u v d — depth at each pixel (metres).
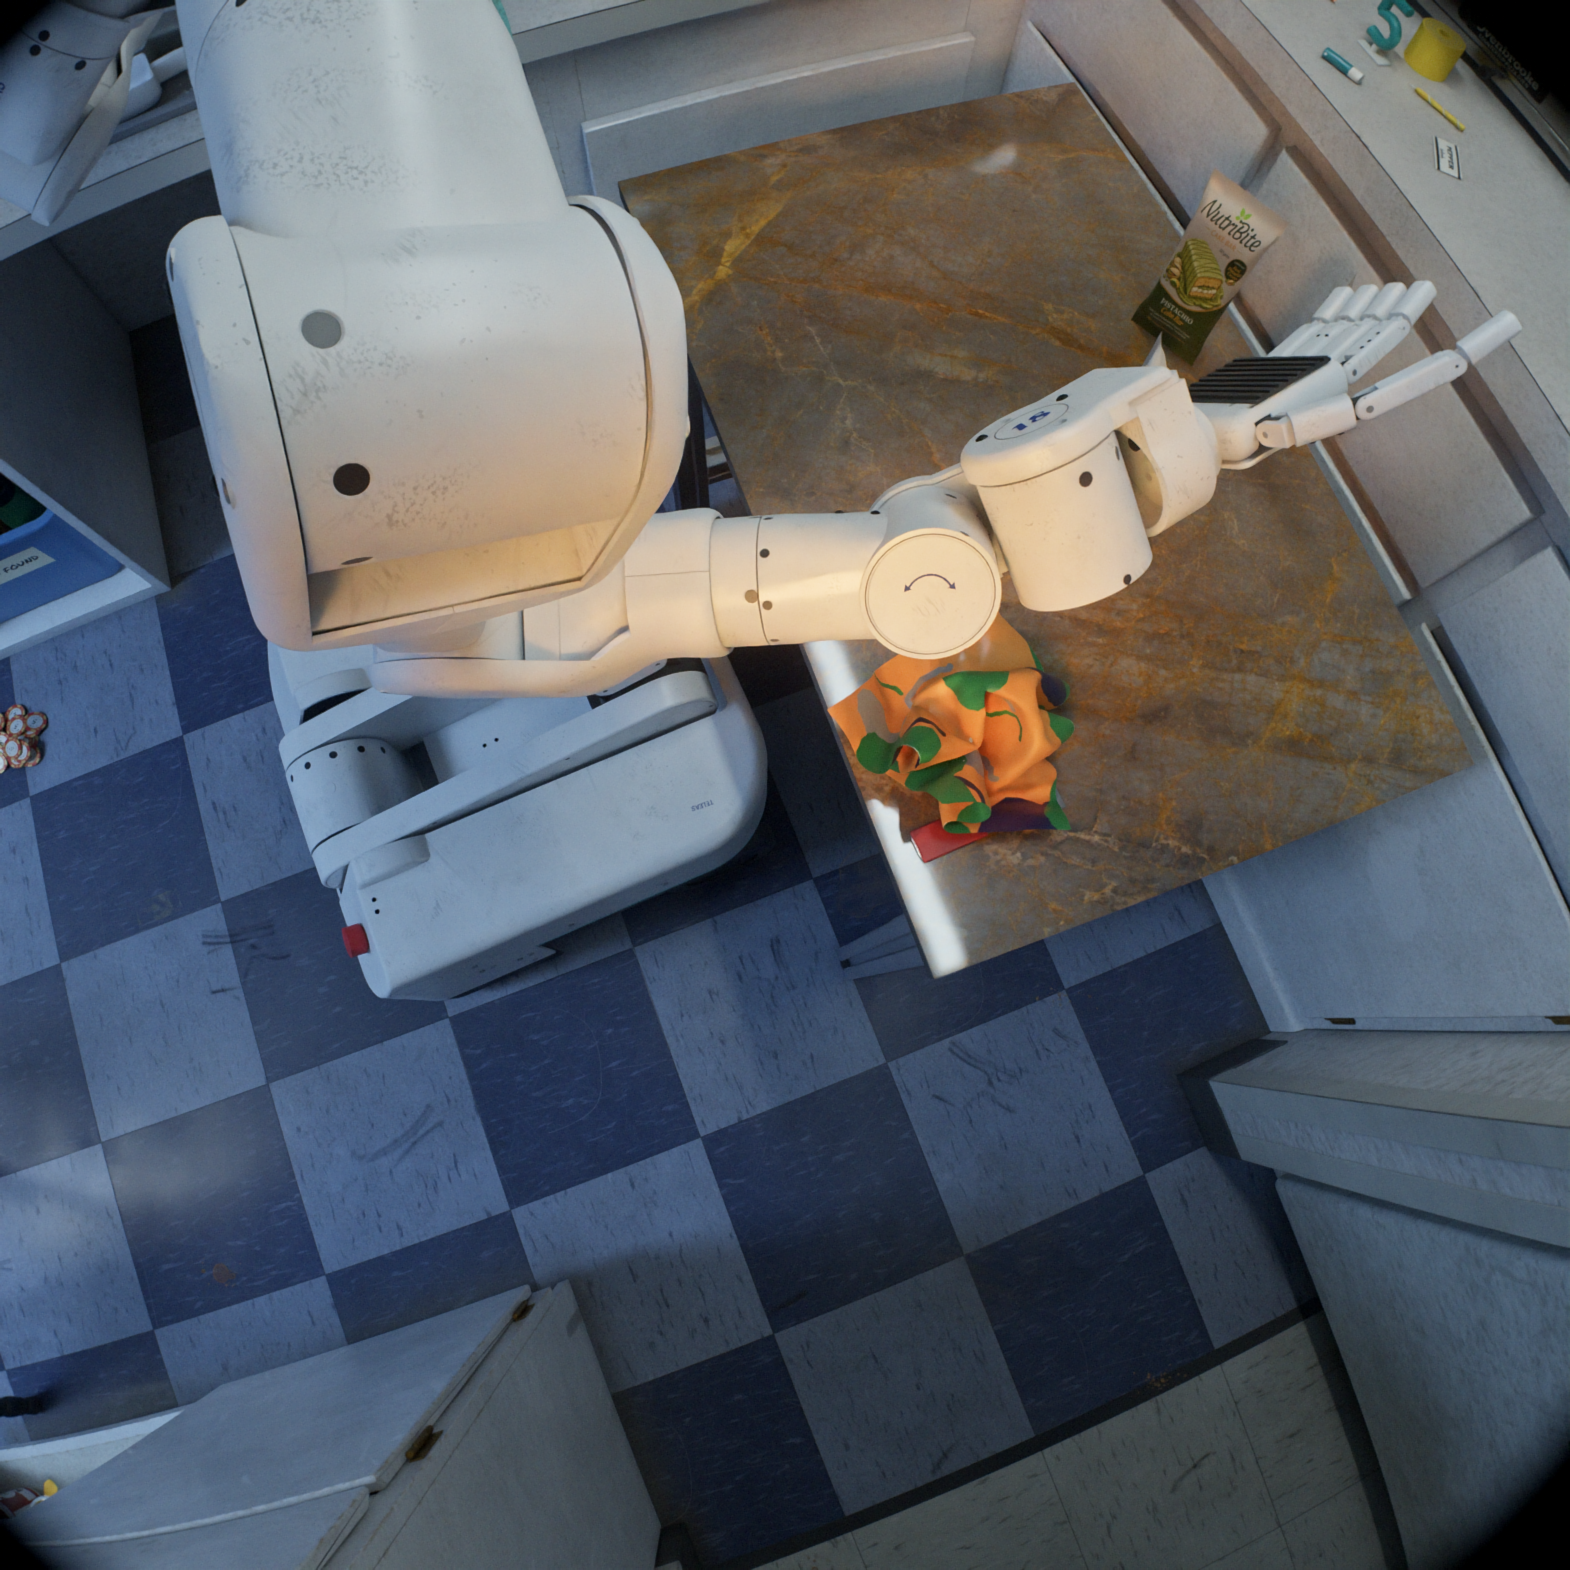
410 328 0.231
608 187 1.113
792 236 0.890
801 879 1.455
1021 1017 1.408
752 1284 1.315
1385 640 0.795
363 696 1.109
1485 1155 0.765
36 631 1.514
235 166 0.226
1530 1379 0.790
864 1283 1.316
